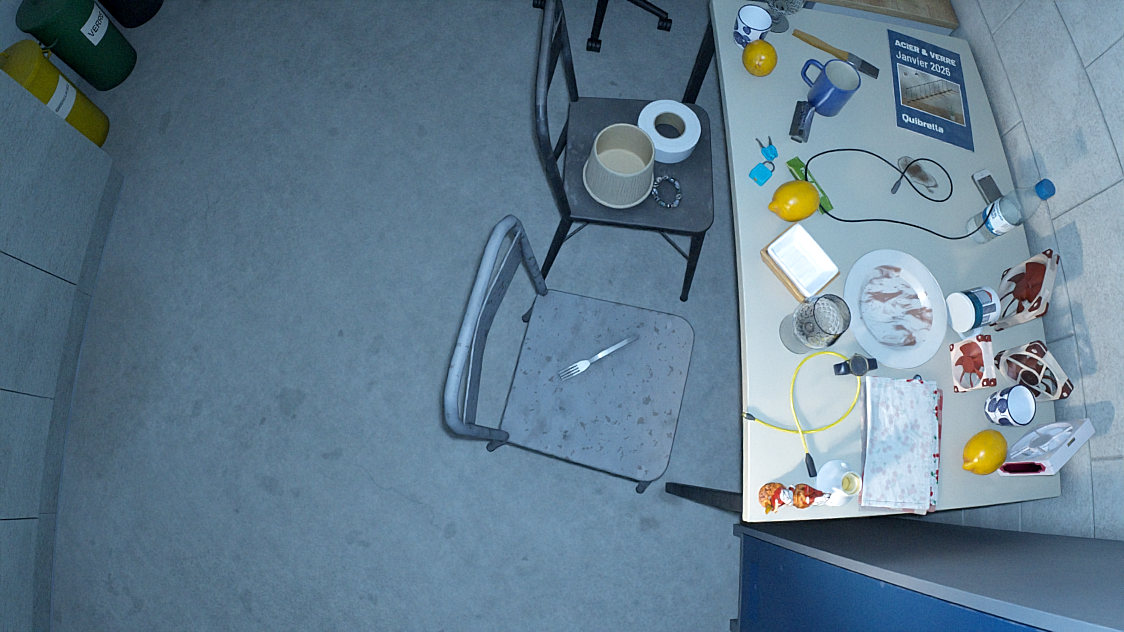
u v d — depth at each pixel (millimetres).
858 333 905
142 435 1595
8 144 1237
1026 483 840
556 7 1079
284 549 1507
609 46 1983
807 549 1031
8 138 1234
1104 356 777
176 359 1666
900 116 1048
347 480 1567
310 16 2054
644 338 1221
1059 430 797
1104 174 775
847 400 892
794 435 878
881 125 1045
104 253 1774
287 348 1676
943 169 1015
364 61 1977
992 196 994
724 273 1735
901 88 1069
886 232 978
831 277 901
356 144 1874
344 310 1709
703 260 1747
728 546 1509
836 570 901
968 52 1113
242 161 1866
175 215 1811
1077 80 818
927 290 928
